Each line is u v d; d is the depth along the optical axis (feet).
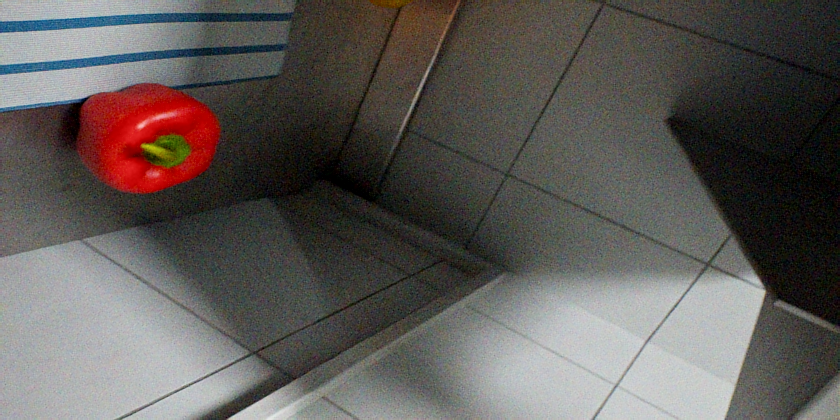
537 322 1.977
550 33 1.973
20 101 1.296
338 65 2.058
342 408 1.391
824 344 0.798
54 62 1.300
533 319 1.987
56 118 1.390
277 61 1.805
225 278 1.706
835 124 1.689
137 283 1.577
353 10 1.950
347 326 1.670
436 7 2.071
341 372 1.422
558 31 1.960
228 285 1.681
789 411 0.736
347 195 2.310
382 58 2.209
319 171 2.354
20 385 1.199
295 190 2.310
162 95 1.356
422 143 2.276
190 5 1.472
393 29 2.163
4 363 1.234
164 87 1.410
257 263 1.818
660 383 1.863
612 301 2.096
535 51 2.008
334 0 1.856
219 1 1.529
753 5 1.708
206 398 1.303
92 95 1.417
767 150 1.778
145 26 1.413
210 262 1.754
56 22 1.254
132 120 1.293
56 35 1.270
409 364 1.600
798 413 0.712
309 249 1.977
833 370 0.697
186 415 1.248
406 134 2.297
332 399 1.407
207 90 1.683
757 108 1.764
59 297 1.449
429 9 2.084
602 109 1.957
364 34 2.066
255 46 1.708
